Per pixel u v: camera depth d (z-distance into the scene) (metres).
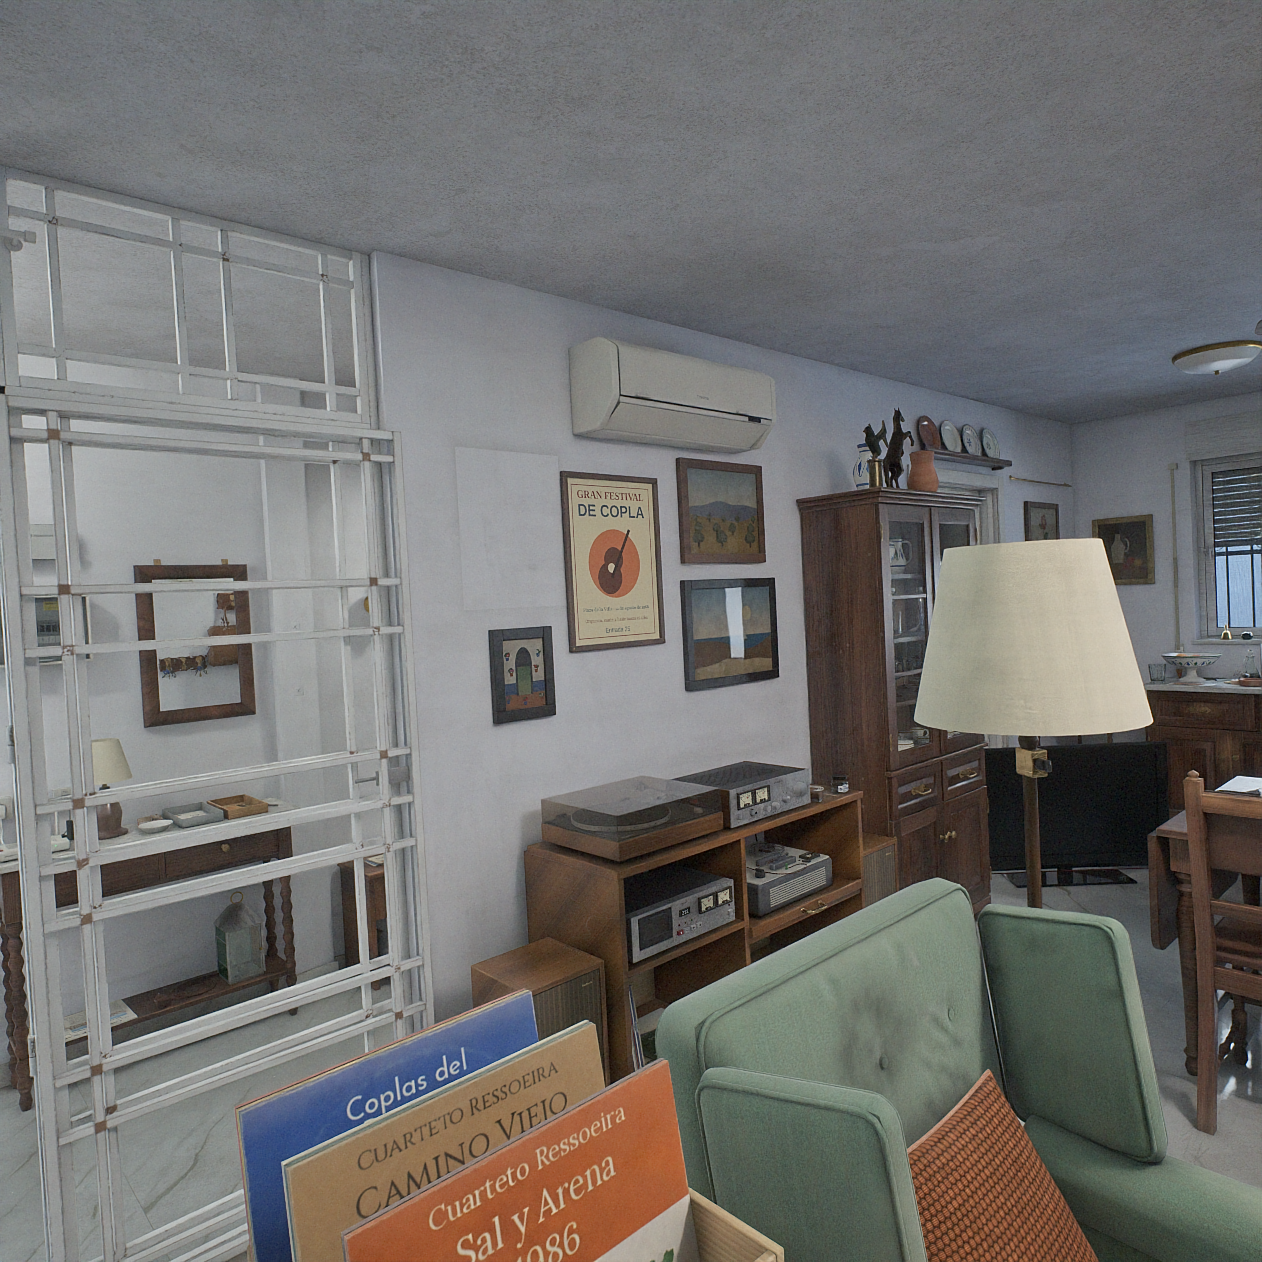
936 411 4.400
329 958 3.618
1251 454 4.946
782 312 3.052
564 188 2.062
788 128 1.847
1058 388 4.486
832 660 3.526
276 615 3.494
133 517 3.199
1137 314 3.287
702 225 2.306
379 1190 0.723
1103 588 1.473
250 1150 0.764
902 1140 0.879
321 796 3.606
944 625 1.566
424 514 2.445
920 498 3.499
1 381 1.825
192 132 1.748
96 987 1.940
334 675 3.703
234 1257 2.071
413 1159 0.747
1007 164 2.056
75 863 1.859
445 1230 0.649
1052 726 1.414
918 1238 0.863
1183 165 2.106
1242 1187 1.221
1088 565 1.468
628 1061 2.324
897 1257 0.855
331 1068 0.832
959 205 2.265
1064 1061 1.369
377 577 2.387
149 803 3.220
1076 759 4.353
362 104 1.682
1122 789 4.347
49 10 1.384
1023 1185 1.212
